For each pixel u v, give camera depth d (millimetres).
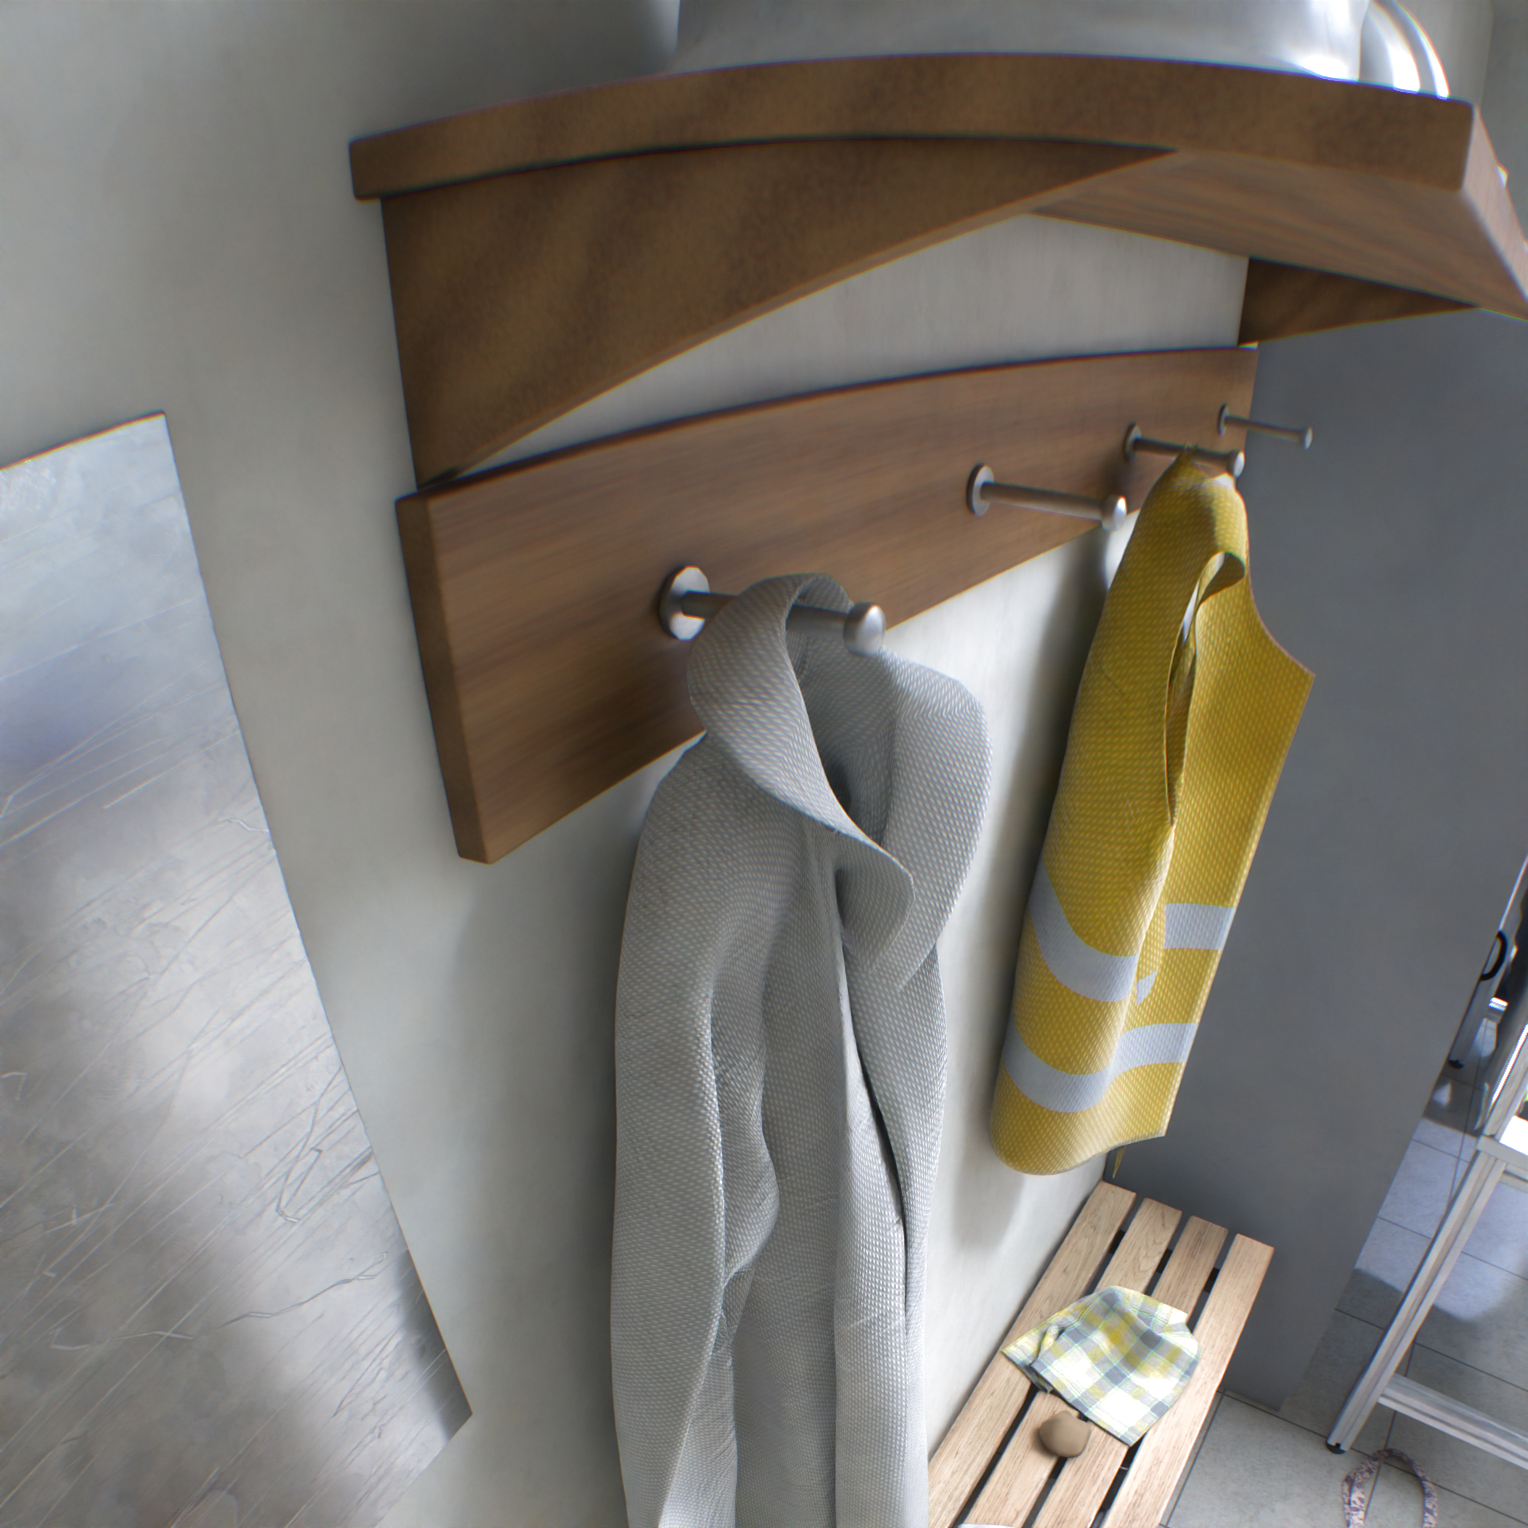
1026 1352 1684
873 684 457
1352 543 1107
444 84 223
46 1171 302
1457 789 1254
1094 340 673
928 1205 653
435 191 229
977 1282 1468
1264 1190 1847
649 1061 485
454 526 316
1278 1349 2072
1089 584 866
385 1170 454
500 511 329
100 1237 330
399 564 324
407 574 327
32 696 234
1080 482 720
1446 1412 1915
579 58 251
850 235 209
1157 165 176
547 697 394
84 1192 318
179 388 225
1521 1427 2167
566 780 425
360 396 275
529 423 283
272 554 281
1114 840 894
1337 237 338
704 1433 695
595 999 537
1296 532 1130
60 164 157
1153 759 845
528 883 459
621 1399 603
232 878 322
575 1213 597
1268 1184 1835
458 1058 467
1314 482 1076
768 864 458
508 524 335
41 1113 293
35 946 270
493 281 248
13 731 234
